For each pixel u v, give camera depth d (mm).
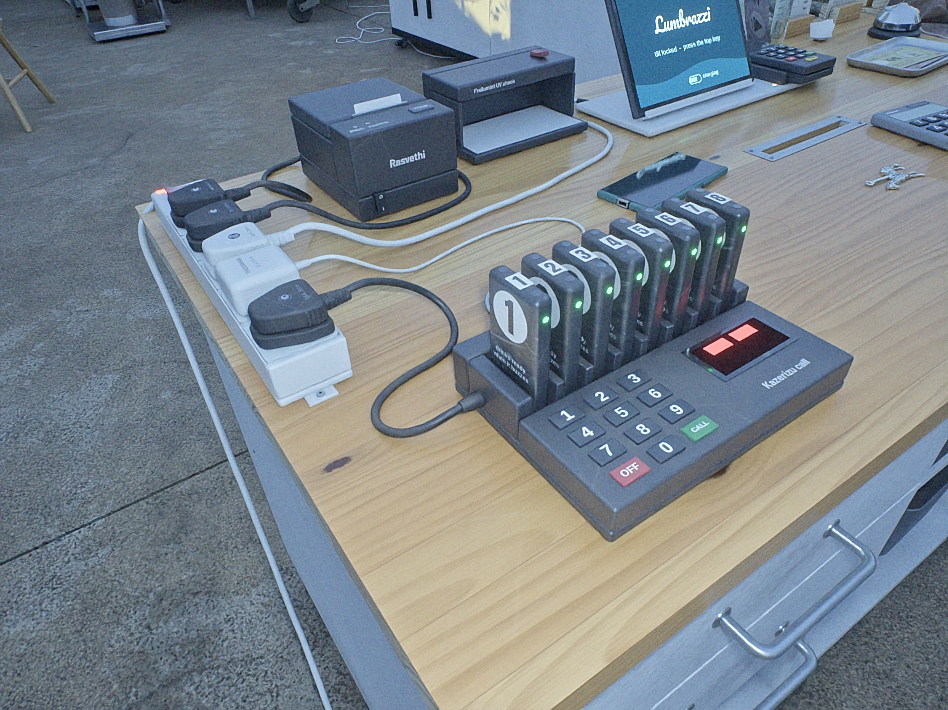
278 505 949
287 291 490
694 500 408
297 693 1070
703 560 375
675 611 352
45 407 1653
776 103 956
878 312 551
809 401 450
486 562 380
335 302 504
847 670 1059
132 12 4827
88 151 3051
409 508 413
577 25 2896
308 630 1155
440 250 666
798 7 1231
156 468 1473
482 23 3460
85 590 1238
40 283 2132
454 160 741
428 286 614
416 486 427
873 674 1052
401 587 370
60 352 1832
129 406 1641
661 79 896
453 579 373
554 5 2967
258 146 3001
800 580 545
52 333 1906
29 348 1853
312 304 476
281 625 1164
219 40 4658
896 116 850
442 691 325
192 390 1678
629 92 875
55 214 2535
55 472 1477
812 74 970
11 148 3130
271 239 579
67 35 5015
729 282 495
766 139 853
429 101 732
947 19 1232
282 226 724
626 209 718
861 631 1108
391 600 364
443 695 323
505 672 330
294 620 918
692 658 471
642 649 352
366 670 780
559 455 398
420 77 3727
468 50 3659
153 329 1899
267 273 508
